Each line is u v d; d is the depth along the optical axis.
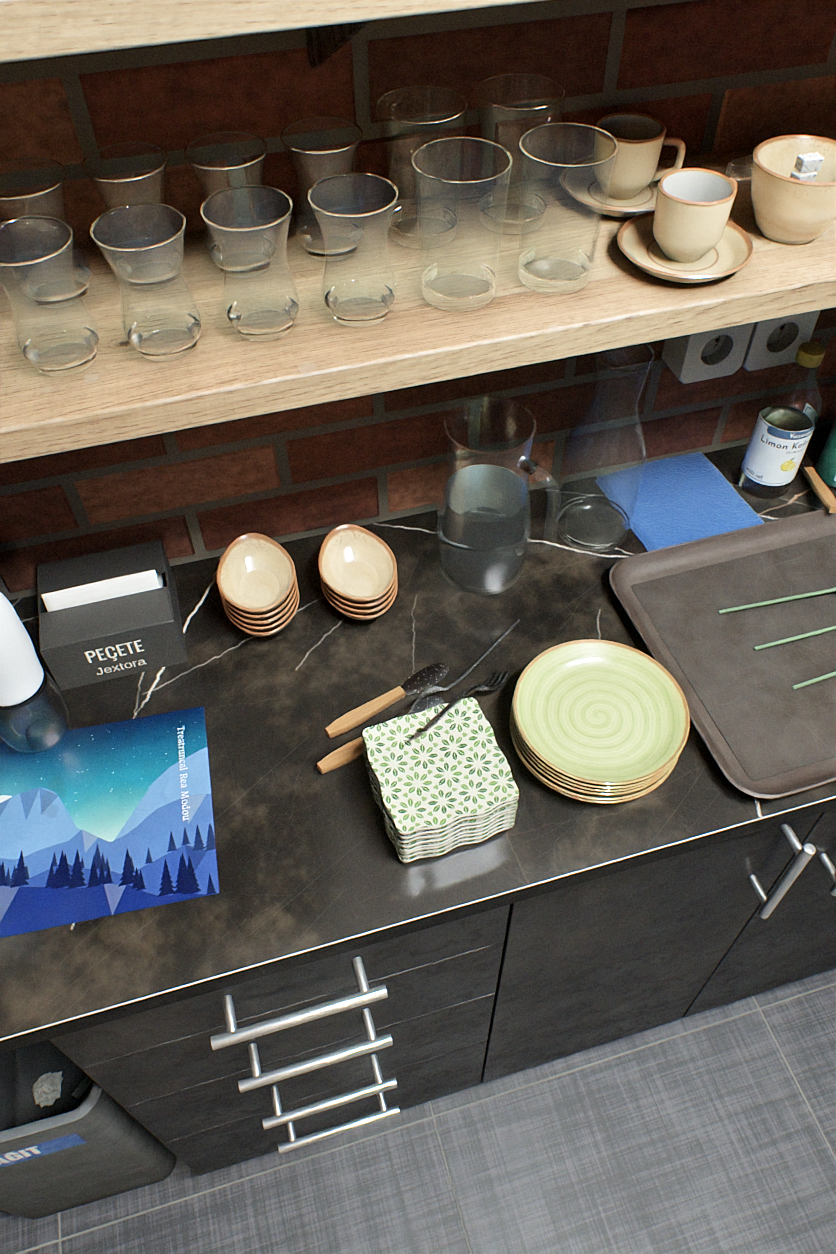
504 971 1.071
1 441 0.644
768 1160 1.483
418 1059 1.250
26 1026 0.767
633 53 0.804
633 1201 1.450
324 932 0.815
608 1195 1.455
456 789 0.835
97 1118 1.121
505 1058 1.385
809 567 1.082
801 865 0.949
